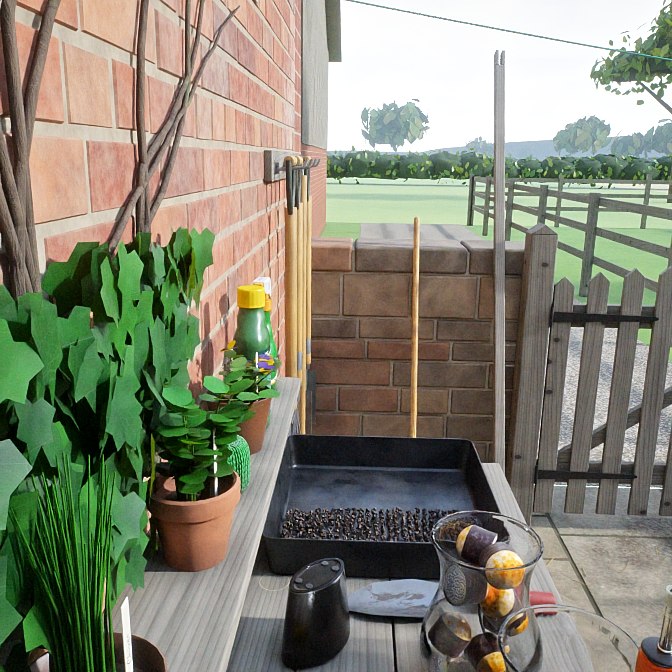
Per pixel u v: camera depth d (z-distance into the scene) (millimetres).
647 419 2721
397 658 880
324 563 898
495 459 2556
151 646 505
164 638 646
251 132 1550
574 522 2908
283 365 2371
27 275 488
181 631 656
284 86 2204
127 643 459
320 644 857
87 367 507
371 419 2867
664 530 2857
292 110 2483
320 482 1346
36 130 528
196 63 1017
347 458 1409
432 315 2748
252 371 1016
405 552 1024
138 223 746
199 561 746
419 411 2855
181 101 946
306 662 853
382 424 2871
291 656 852
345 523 1176
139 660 512
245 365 1055
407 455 1405
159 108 842
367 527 1166
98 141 651
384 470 1403
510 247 2721
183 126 909
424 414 2867
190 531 726
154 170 787
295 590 842
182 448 708
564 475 2789
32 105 492
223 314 1278
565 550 2703
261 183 1744
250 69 1512
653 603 2380
